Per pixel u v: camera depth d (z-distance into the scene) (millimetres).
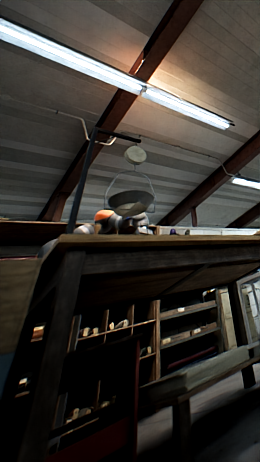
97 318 2605
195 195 5076
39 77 2457
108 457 1030
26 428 673
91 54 2443
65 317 865
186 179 4688
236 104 3584
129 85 2419
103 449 907
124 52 2526
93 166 3648
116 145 3469
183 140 3820
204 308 3348
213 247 1542
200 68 2946
